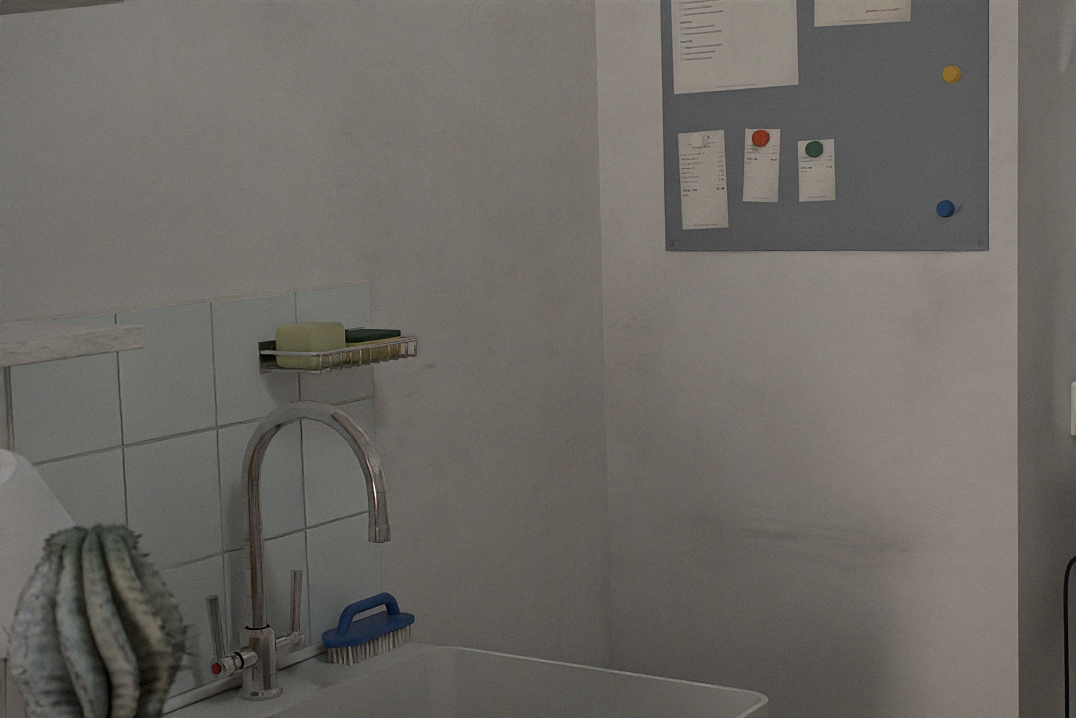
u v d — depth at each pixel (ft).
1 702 5.021
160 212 6.605
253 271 7.047
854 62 8.435
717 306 8.996
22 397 6.048
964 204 8.215
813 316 8.712
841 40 8.459
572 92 9.036
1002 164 8.118
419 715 7.398
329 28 7.395
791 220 8.700
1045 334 8.528
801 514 8.864
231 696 6.876
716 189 8.905
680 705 6.887
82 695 3.866
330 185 7.433
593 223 9.255
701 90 8.891
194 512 6.771
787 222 8.713
